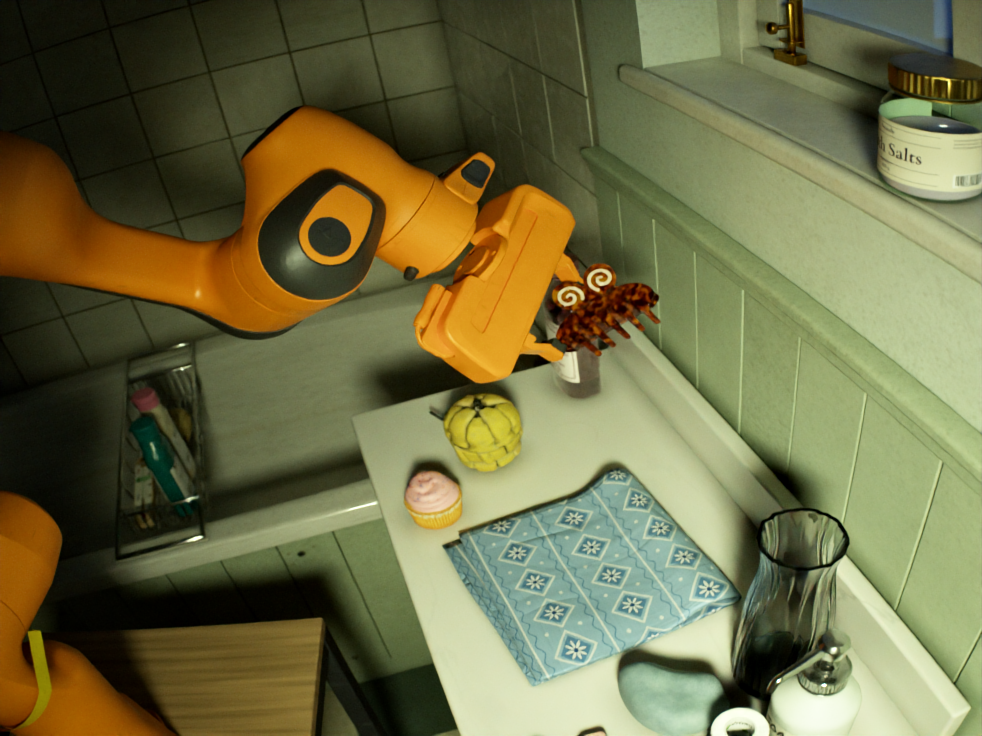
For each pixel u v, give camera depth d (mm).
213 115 1576
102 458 1885
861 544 726
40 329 1737
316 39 1539
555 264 774
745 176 746
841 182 581
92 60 1436
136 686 924
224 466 1981
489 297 730
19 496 673
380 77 1623
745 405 882
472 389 1159
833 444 726
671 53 857
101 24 1399
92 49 1423
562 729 718
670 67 848
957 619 599
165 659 955
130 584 1336
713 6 833
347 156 645
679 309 970
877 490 675
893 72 495
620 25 869
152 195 1638
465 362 717
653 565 842
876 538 697
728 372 896
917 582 648
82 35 1400
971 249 474
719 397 941
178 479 1397
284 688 904
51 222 528
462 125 1724
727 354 884
